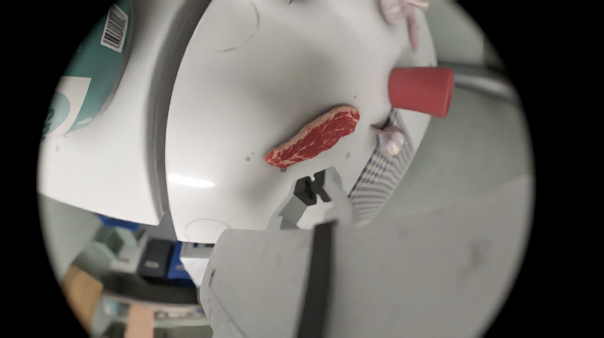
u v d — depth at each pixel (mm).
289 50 77
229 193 137
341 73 104
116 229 551
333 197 57
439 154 303
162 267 834
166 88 70
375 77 118
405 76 97
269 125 114
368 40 82
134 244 724
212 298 52
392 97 137
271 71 85
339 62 95
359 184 240
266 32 61
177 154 91
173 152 88
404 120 198
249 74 80
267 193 159
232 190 137
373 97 136
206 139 97
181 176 102
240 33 55
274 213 82
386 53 97
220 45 56
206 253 388
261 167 136
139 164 71
